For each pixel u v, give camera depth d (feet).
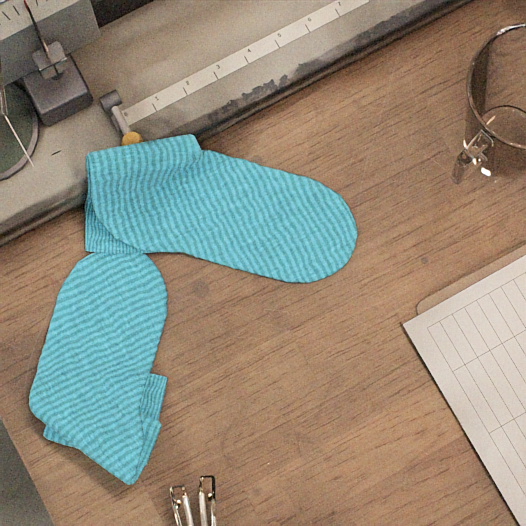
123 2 3.495
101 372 3.453
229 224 3.552
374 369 3.491
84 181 3.488
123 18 3.572
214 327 3.514
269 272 3.527
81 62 3.549
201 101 3.527
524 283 3.517
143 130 3.513
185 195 3.556
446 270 3.539
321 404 3.475
